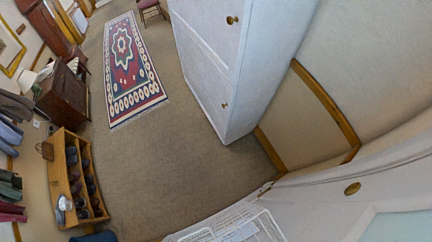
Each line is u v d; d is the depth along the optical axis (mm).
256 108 944
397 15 126
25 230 289
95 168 1270
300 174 808
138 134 1431
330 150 637
